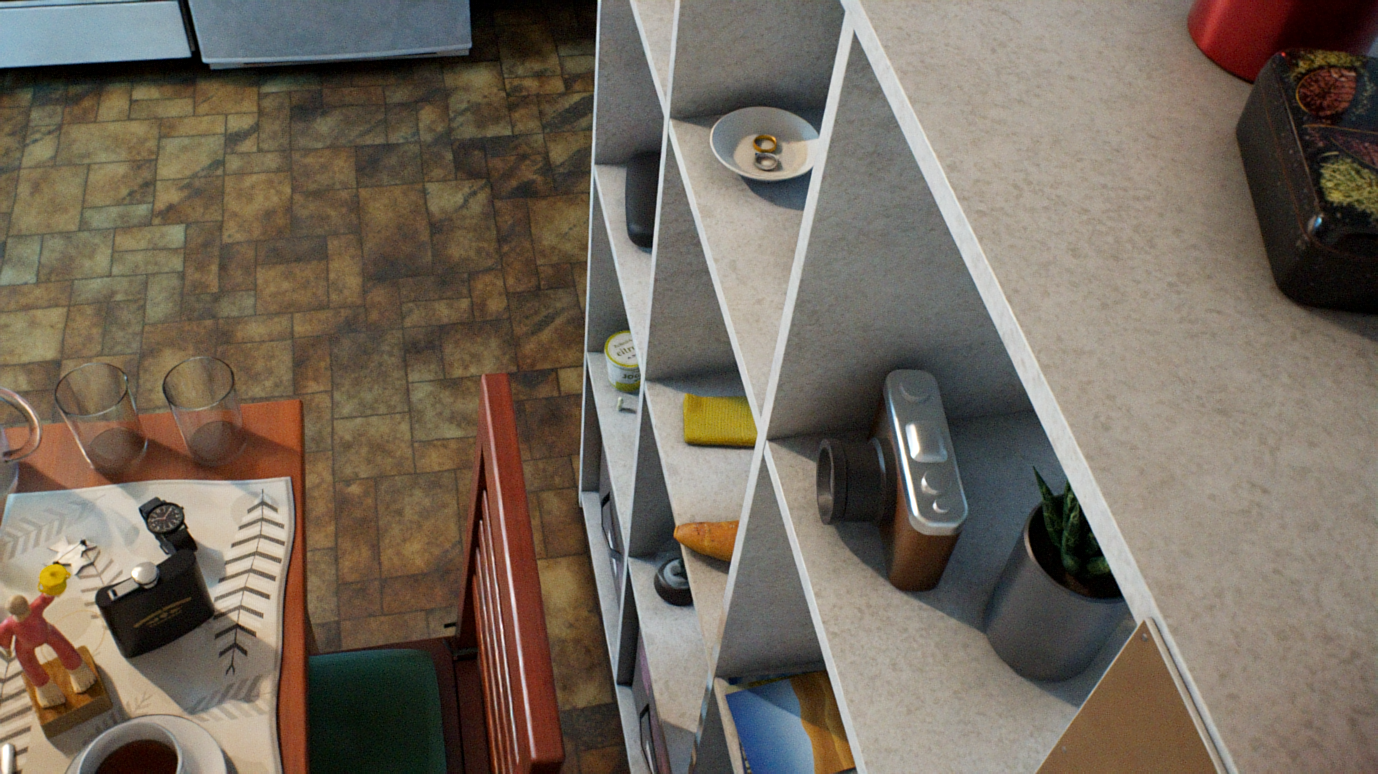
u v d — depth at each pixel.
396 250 2.661
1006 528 0.905
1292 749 0.406
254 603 1.286
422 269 2.631
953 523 0.805
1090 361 0.507
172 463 1.392
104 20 2.786
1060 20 0.660
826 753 1.173
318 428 2.354
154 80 2.962
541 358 2.499
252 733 1.198
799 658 1.225
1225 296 0.536
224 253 2.622
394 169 2.821
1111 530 0.460
